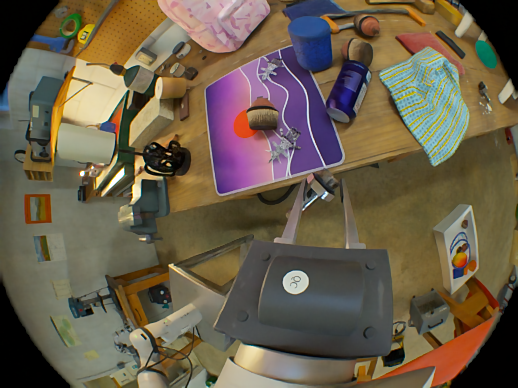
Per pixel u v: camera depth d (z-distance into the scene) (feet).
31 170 1.185
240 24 0.996
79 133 0.556
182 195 1.472
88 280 3.178
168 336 1.262
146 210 1.425
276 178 1.086
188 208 1.437
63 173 3.147
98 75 1.475
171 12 0.677
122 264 4.762
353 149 0.896
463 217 1.870
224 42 1.126
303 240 3.871
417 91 0.607
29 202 1.572
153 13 0.987
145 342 0.981
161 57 1.853
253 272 0.302
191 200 1.418
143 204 1.408
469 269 1.417
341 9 0.829
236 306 0.248
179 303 2.036
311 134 0.996
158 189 1.582
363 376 1.063
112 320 3.268
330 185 0.556
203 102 1.416
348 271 0.209
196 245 5.319
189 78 1.483
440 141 0.604
